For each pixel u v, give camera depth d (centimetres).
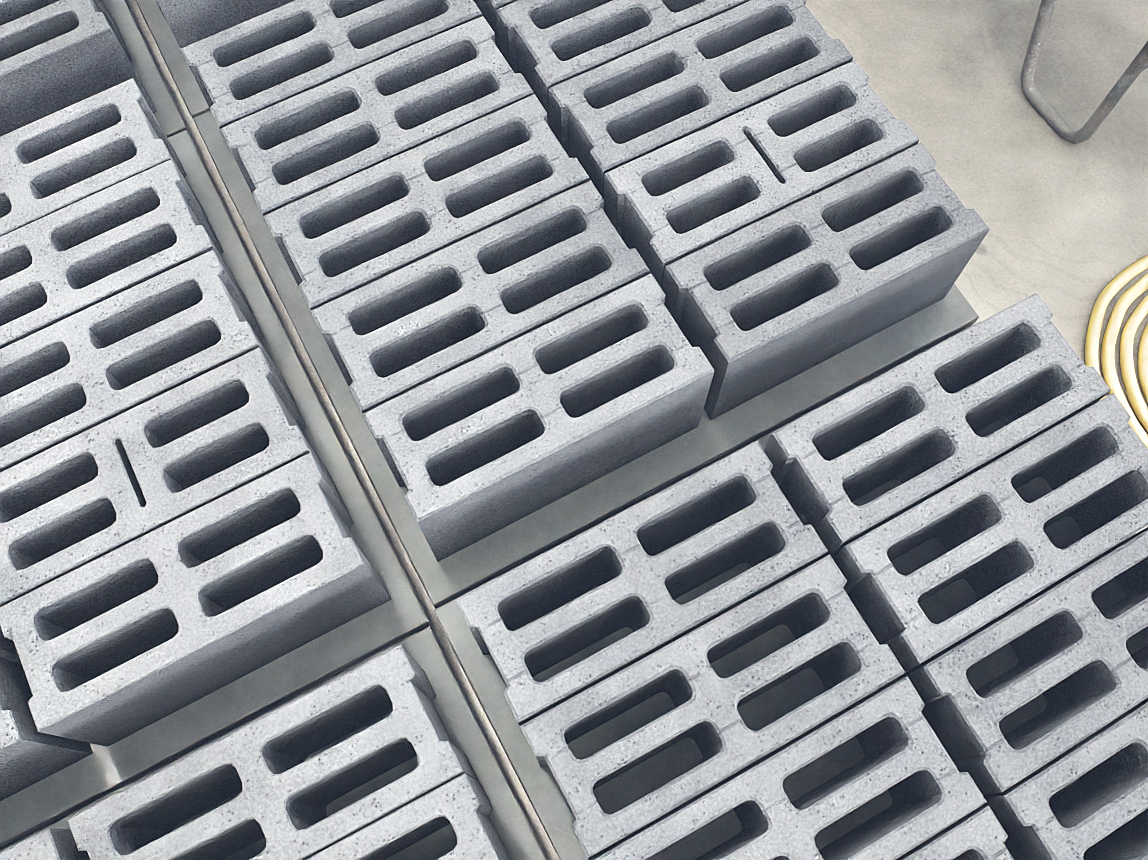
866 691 114.4
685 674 115.4
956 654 115.7
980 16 188.0
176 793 112.9
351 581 122.7
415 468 123.6
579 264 136.6
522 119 141.1
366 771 121.6
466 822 109.7
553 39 145.9
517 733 131.3
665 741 112.8
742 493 127.6
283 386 138.4
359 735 112.9
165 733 131.3
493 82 145.3
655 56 144.8
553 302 131.2
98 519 126.6
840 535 120.7
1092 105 181.1
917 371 127.8
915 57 184.7
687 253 134.5
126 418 125.9
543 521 141.0
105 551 120.3
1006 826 114.0
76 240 139.3
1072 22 187.7
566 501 142.0
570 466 132.2
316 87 143.0
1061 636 121.8
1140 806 109.8
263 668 134.2
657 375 137.7
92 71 151.9
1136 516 121.2
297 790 110.9
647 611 118.5
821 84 143.0
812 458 123.9
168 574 119.1
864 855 108.4
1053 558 119.5
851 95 143.4
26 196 137.1
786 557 119.7
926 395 126.7
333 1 149.2
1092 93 182.1
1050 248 170.9
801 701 132.6
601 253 135.7
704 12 147.4
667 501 122.1
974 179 175.6
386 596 135.0
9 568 119.4
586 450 130.0
